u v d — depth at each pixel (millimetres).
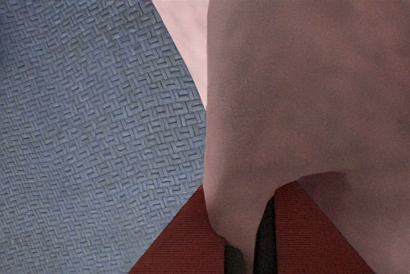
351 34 107
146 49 199
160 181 208
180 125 200
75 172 224
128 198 216
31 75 224
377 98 105
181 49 171
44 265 242
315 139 102
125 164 213
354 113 103
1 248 251
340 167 104
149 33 198
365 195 107
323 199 111
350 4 108
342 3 108
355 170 104
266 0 106
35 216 238
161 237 98
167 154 205
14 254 248
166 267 94
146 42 199
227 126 101
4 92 232
